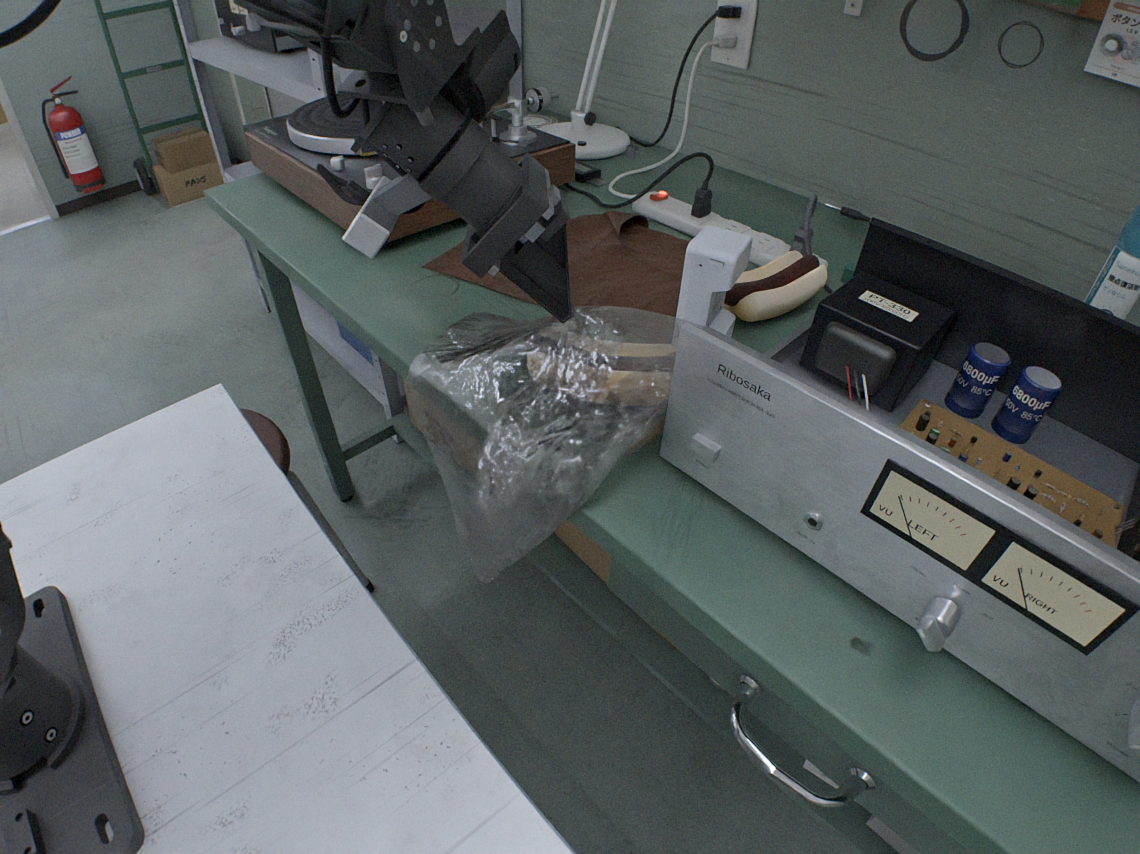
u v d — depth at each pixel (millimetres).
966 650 352
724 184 958
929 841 376
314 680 323
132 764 281
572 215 852
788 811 952
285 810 272
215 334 1944
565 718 1071
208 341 1914
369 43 313
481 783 287
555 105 1252
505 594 1260
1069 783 308
